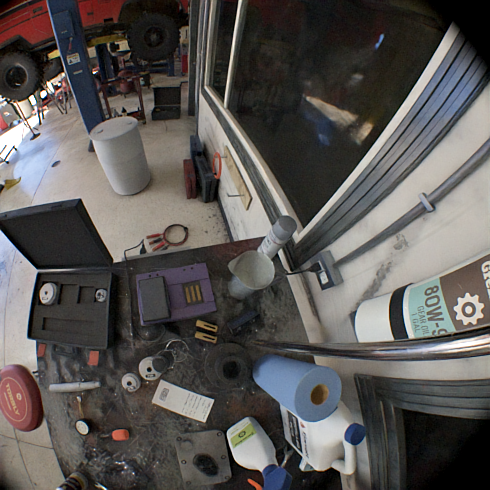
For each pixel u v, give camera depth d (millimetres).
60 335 407
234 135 1057
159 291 458
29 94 1311
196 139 1934
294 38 1759
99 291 485
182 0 1137
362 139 1756
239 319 512
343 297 475
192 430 365
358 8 695
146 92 3485
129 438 323
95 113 1749
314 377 250
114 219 1656
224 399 420
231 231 1594
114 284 521
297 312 565
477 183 105
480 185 101
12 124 2928
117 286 540
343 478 320
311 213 1977
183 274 535
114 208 1717
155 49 1738
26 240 376
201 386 434
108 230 1592
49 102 3554
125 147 1315
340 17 1202
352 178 388
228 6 1267
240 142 1038
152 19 1278
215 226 1738
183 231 1675
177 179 1988
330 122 3481
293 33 1675
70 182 1844
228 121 1153
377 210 328
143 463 287
